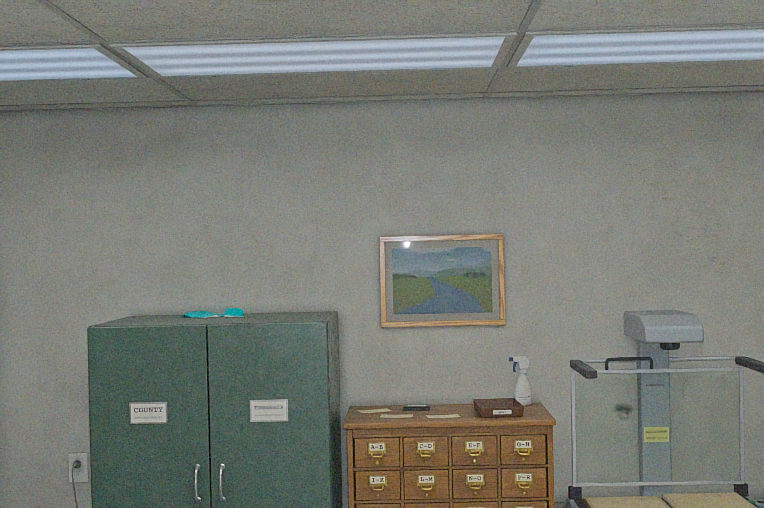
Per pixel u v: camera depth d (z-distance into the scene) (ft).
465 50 10.870
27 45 10.157
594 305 14.518
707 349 14.483
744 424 14.478
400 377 14.595
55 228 14.704
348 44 10.411
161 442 12.627
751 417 14.475
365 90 13.603
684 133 14.469
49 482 14.733
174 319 13.614
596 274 14.515
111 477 12.646
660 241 14.488
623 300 14.508
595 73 12.674
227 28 9.666
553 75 12.751
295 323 12.582
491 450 13.096
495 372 14.561
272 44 10.322
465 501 13.129
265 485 12.598
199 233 14.652
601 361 14.168
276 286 14.630
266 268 14.632
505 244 14.544
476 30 9.998
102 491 12.650
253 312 14.641
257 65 11.460
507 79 12.974
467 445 13.093
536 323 14.541
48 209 14.704
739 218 14.458
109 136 14.674
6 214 14.720
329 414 12.642
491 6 9.027
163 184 14.660
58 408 14.722
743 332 14.469
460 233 14.559
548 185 14.522
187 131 14.646
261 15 9.170
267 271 14.632
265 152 14.620
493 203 14.544
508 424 13.058
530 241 14.534
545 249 14.530
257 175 14.625
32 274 14.717
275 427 12.590
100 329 12.635
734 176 14.456
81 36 9.871
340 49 10.660
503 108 14.530
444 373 14.579
